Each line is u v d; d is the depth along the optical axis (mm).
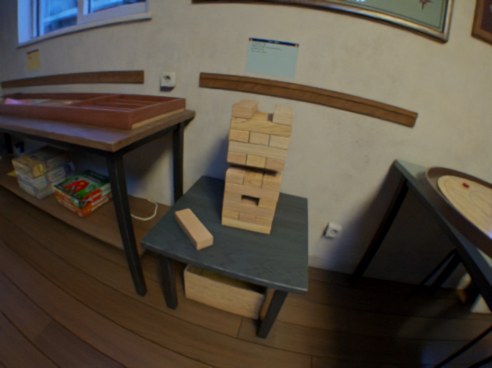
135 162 1284
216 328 856
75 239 1197
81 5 1041
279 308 702
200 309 934
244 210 769
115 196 697
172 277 824
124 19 906
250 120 632
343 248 1121
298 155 991
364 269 1034
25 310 712
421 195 665
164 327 827
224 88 959
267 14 773
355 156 912
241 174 716
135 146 733
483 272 286
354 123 857
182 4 836
